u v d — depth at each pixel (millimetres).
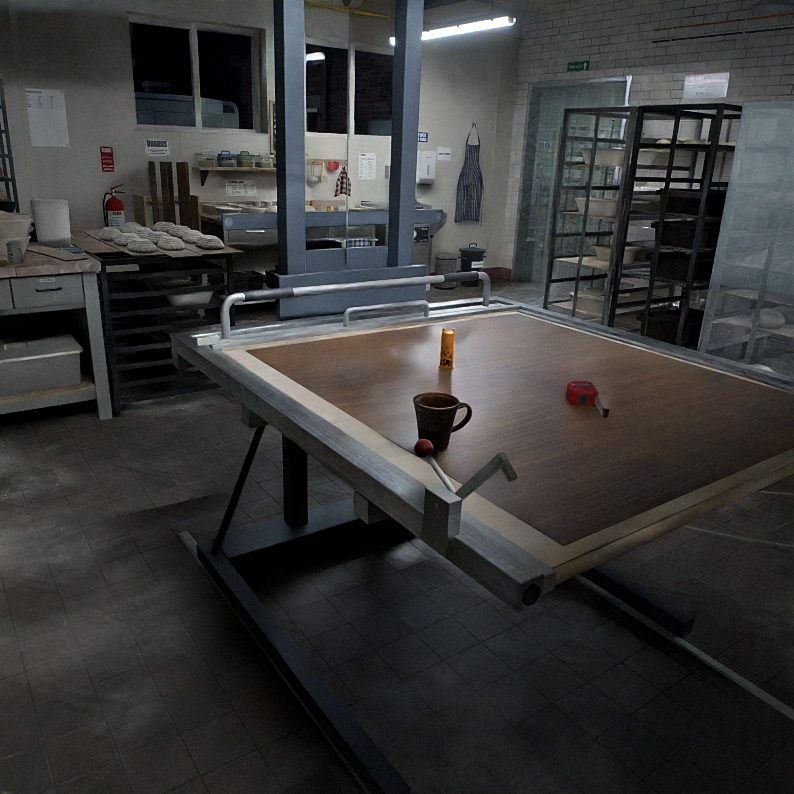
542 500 1152
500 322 2372
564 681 1987
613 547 1031
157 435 3563
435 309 2514
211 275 6223
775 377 1828
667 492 1195
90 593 2293
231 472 3192
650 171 6517
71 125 5323
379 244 6667
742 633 2215
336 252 2368
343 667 2012
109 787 1597
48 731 1743
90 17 5168
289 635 2136
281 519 2611
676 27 6014
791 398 1709
